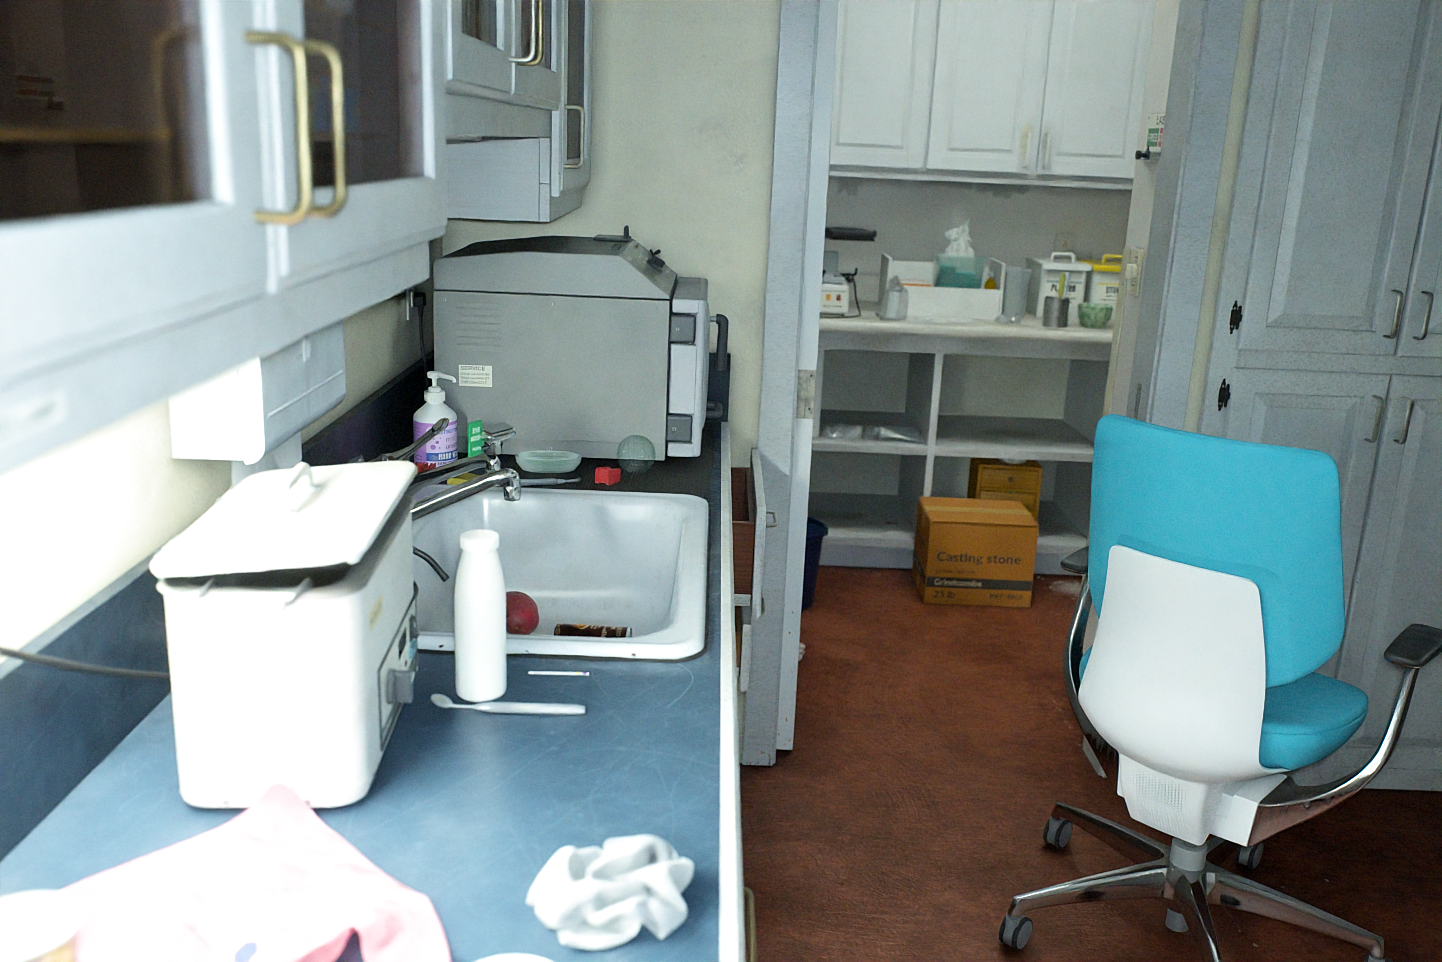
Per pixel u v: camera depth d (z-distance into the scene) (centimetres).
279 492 116.4
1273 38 259.5
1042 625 402.9
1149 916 250.4
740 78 262.8
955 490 498.9
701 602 165.7
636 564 213.9
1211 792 217.3
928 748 316.6
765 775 299.4
